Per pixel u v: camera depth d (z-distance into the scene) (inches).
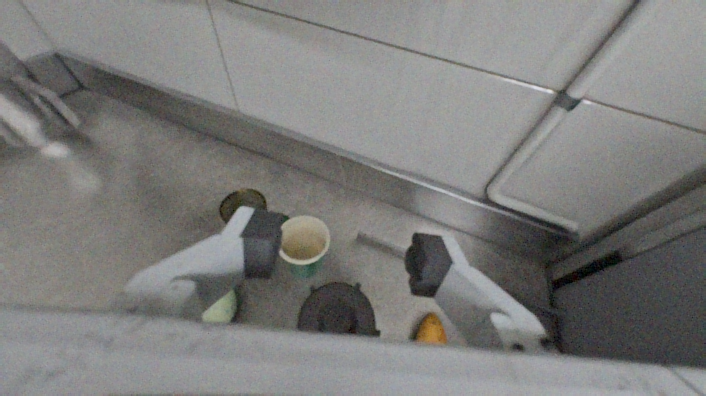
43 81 26.20
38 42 26.12
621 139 13.76
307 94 19.41
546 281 20.38
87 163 22.60
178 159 24.08
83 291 16.24
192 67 21.89
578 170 15.83
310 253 19.34
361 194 23.91
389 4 13.33
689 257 12.10
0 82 19.53
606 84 12.34
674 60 10.92
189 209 20.84
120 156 23.52
